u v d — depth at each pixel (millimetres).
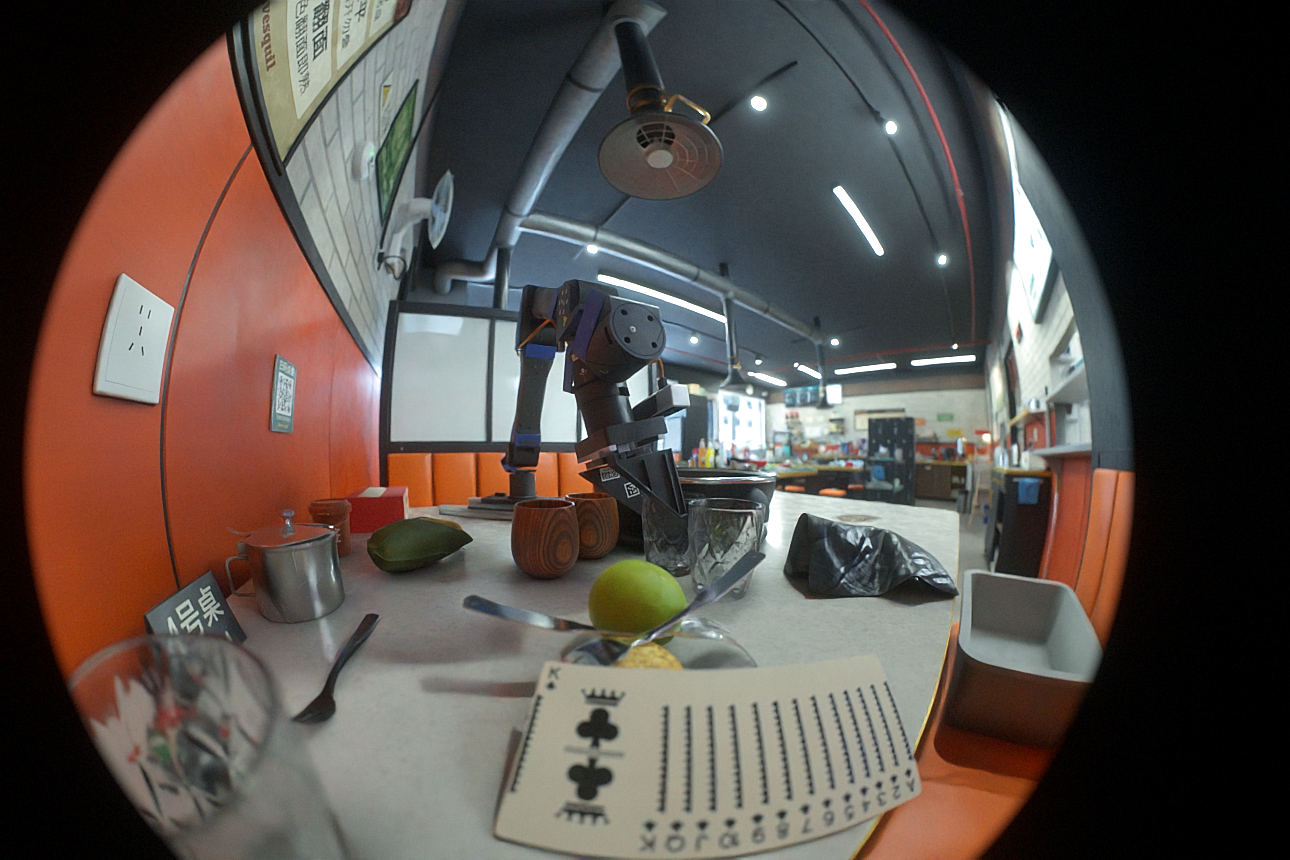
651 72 469
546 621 179
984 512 2215
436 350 1265
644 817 74
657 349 276
